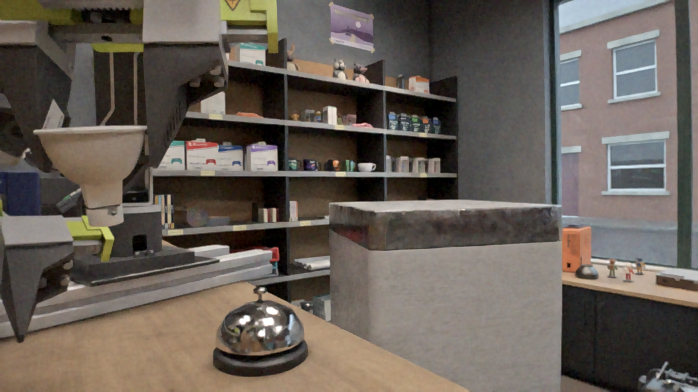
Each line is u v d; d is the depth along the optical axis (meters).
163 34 0.203
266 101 2.769
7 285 0.234
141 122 0.531
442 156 3.599
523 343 1.367
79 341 0.404
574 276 2.287
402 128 3.296
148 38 0.201
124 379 0.322
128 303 0.517
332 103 3.151
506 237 1.345
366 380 0.319
